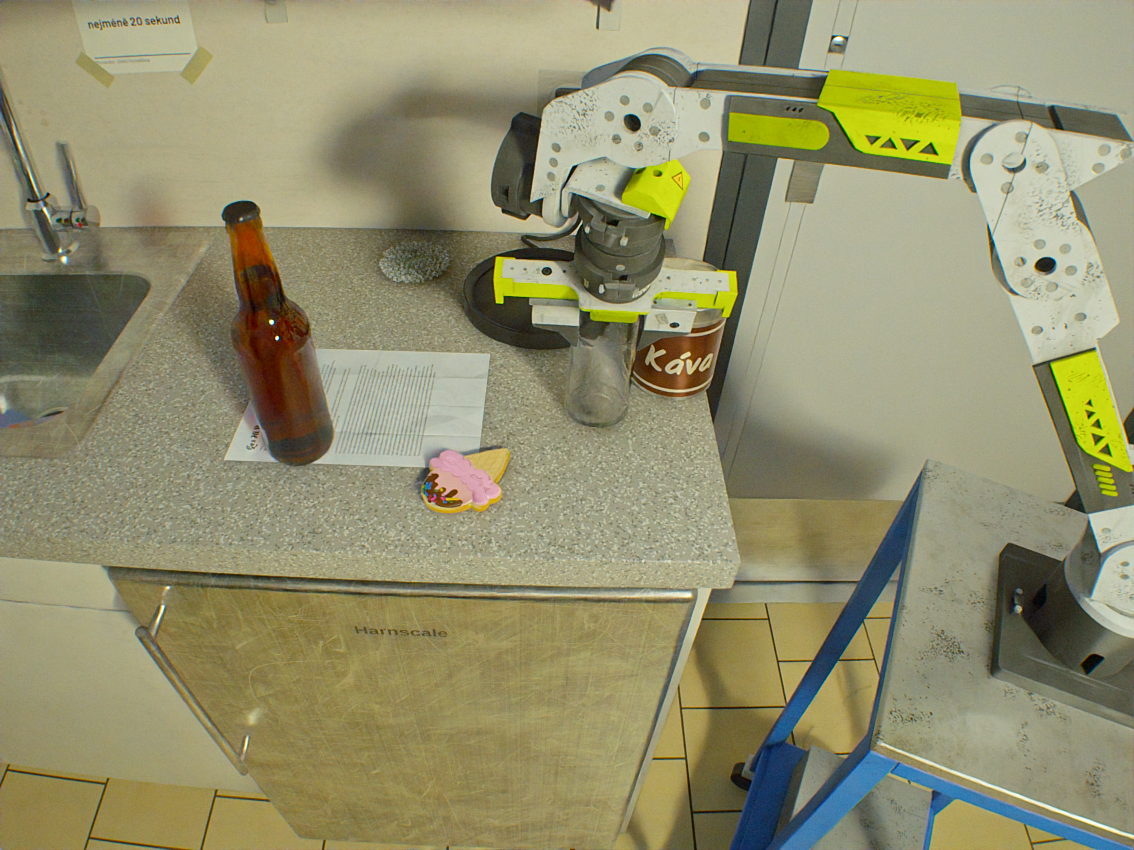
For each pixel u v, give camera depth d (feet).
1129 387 4.191
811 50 2.888
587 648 2.345
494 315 2.707
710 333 2.331
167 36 2.611
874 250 3.548
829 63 2.924
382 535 2.029
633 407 2.467
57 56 2.629
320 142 2.953
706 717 4.722
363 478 2.174
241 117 2.862
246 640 2.313
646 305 1.821
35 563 2.255
